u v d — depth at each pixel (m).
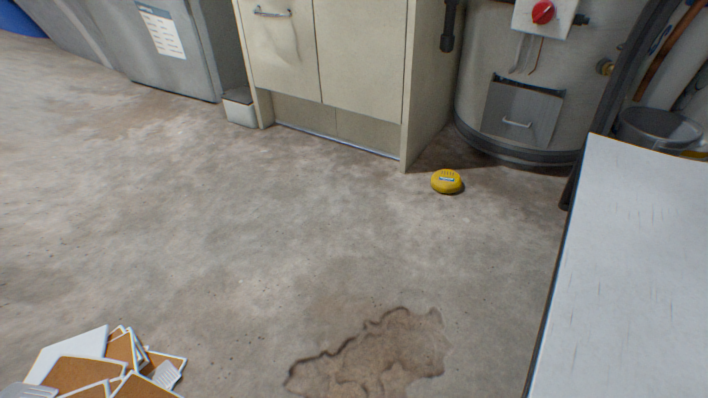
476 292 0.795
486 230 0.934
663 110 1.068
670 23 1.025
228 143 1.192
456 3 0.860
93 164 1.100
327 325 0.728
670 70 1.028
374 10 0.829
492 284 0.812
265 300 0.766
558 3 0.743
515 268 0.847
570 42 0.848
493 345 0.707
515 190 1.055
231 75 1.399
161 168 1.090
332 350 0.691
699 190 0.690
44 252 0.842
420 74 0.943
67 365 0.575
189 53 1.265
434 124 1.200
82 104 1.371
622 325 0.472
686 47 0.993
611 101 0.780
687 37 0.984
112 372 0.578
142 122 1.292
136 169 1.085
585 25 0.818
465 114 1.148
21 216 0.925
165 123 1.286
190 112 1.345
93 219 0.926
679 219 0.627
